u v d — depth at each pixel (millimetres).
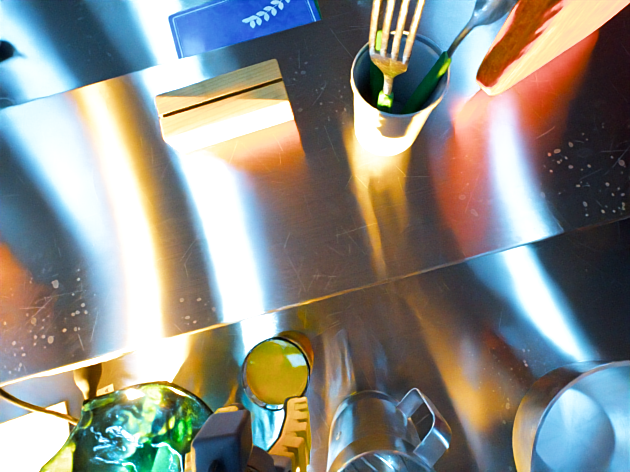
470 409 401
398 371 416
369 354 422
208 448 125
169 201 327
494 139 316
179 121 306
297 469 164
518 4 209
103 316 308
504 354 411
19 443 427
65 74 545
